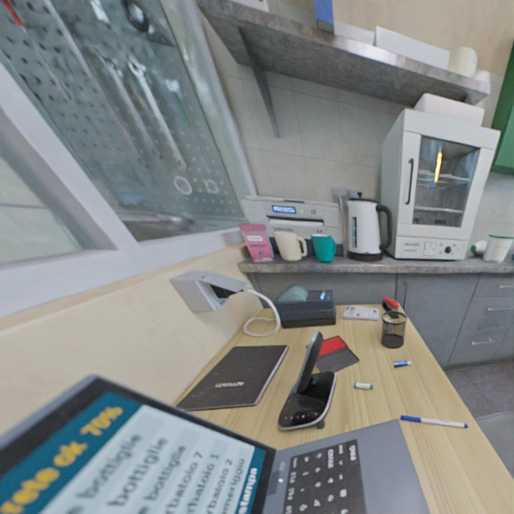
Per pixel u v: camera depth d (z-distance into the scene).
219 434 0.209
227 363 0.438
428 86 0.726
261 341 0.538
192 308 0.416
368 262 0.768
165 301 0.363
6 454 0.099
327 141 0.874
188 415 0.188
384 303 0.778
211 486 0.183
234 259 0.606
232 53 0.646
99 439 0.129
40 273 0.238
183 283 0.382
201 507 0.169
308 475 0.263
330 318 0.621
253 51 0.630
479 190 0.749
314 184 0.957
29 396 0.202
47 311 0.227
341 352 0.516
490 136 0.650
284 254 0.651
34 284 0.233
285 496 0.243
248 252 0.700
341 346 0.522
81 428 0.124
